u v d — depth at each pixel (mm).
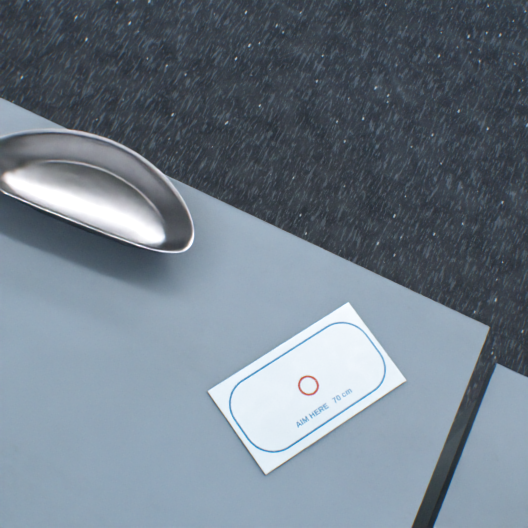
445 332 1174
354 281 1180
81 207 1167
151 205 1177
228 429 1111
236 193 2182
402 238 2195
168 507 1079
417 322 1174
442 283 2174
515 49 2373
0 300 1125
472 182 2255
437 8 2382
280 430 1115
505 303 2177
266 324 1152
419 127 2281
